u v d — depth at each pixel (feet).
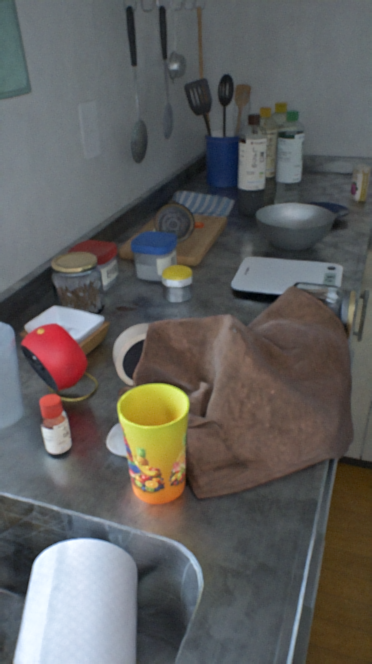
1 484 2.269
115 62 4.366
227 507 2.132
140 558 2.106
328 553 5.183
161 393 2.158
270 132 5.146
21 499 2.202
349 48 5.776
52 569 1.957
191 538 2.011
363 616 4.639
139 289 3.834
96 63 4.098
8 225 3.409
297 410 2.444
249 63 6.174
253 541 1.993
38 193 3.655
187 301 3.656
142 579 2.158
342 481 5.965
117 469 2.326
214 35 6.155
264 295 3.703
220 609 1.770
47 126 3.638
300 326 2.956
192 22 5.780
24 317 3.522
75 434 2.527
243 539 2.002
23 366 3.029
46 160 3.685
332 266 3.922
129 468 2.329
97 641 1.731
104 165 4.449
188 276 3.581
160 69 5.196
